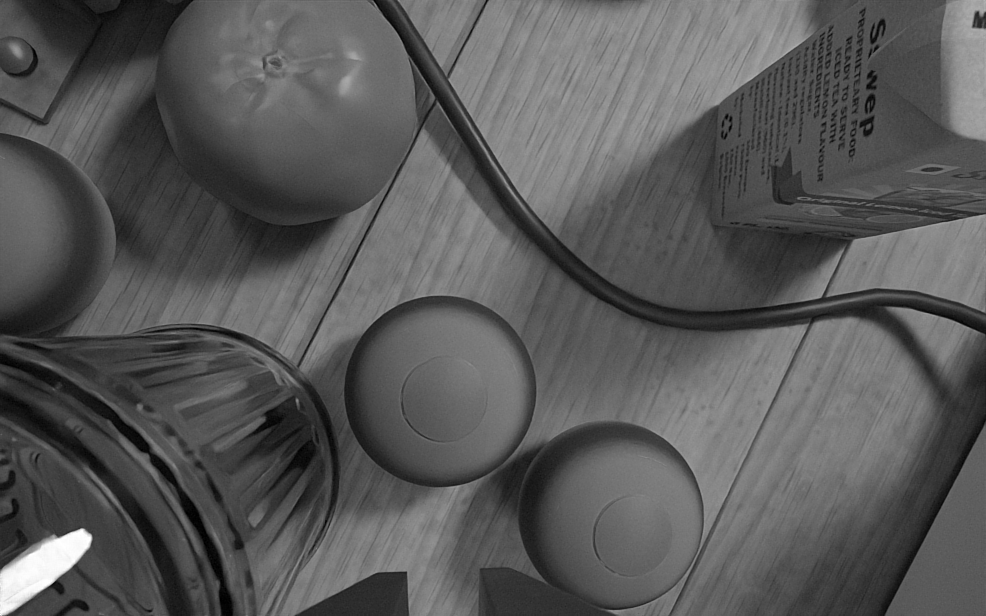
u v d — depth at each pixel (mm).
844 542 230
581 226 218
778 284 226
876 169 143
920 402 233
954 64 119
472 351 172
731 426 225
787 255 226
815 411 228
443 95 202
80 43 197
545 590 96
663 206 221
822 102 163
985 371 235
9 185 160
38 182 165
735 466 225
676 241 222
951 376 234
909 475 232
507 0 214
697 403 223
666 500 178
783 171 178
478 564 215
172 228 203
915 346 232
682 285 222
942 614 201
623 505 175
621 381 220
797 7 225
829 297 222
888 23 141
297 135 158
